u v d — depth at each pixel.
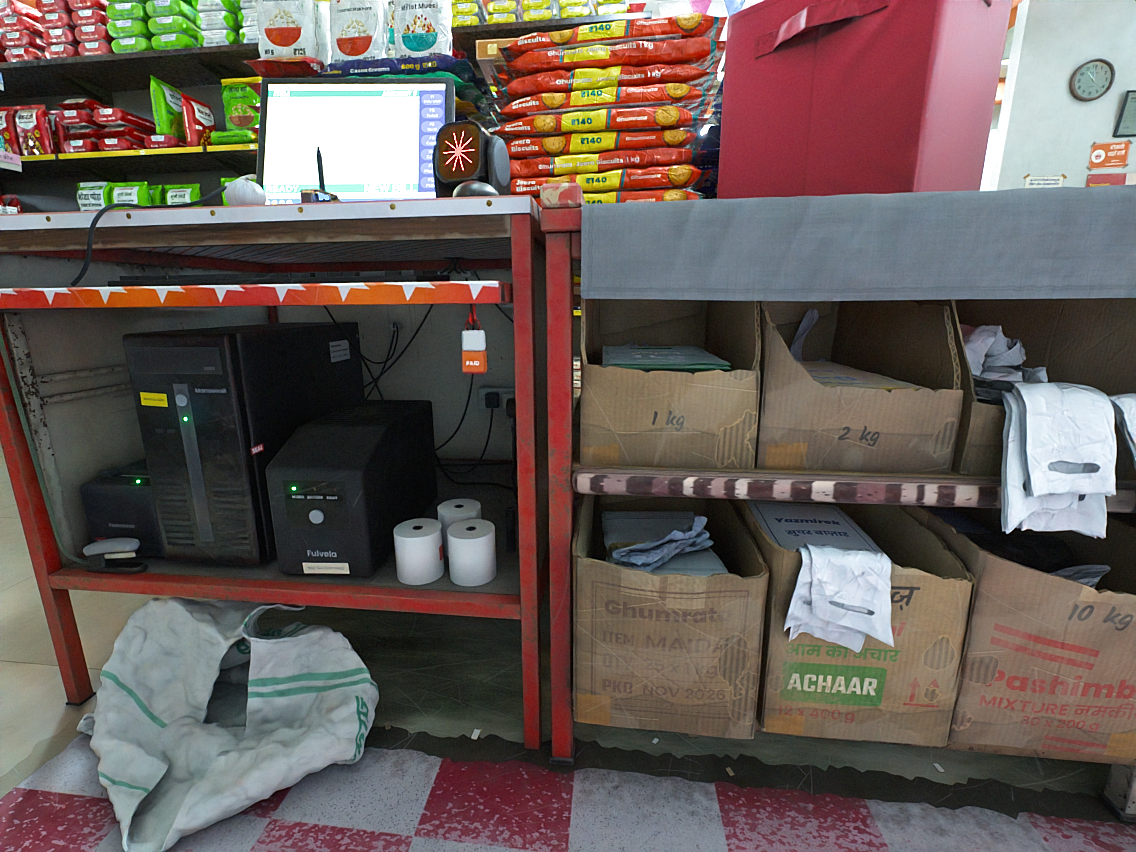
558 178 1.299
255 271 1.300
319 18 1.473
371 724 0.784
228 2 2.825
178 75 3.157
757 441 0.649
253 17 2.823
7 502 1.805
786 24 0.657
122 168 3.339
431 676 0.944
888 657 0.619
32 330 0.816
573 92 1.252
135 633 0.823
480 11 2.712
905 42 0.573
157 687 0.808
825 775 0.740
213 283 0.683
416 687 0.918
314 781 0.740
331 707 0.779
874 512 0.822
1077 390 0.554
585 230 0.572
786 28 0.657
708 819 0.679
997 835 0.655
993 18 0.646
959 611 0.598
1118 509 0.571
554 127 1.275
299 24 1.385
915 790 0.716
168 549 0.844
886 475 0.623
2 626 1.106
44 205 3.636
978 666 0.621
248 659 0.892
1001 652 0.608
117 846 0.654
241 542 0.823
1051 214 0.513
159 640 0.824
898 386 0.644
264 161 1.056
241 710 0.855
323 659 0.827
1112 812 0.682
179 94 3.165
